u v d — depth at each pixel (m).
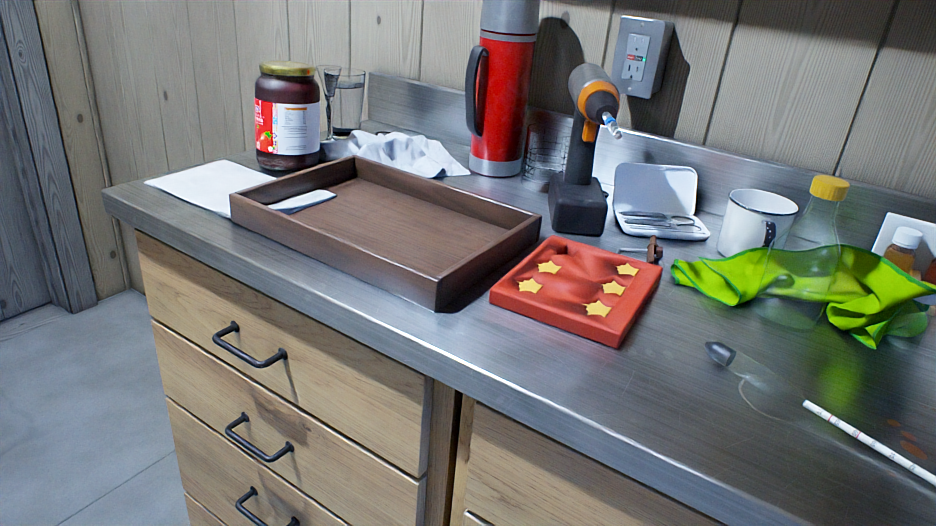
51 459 1.564
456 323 0.646
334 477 0.832
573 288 0.691
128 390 1.819
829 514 0.453
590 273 0.726
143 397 1.798
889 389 0.597
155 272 0.921
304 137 0.974
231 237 0.783
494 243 0.733
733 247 0.825
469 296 0.697
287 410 0.841
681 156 0.979
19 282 2.064
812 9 0.831
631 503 0.556
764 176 0.919
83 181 2.043
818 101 0.865
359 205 0.886
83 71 1.934
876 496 0.472
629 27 0.924
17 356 1.914
